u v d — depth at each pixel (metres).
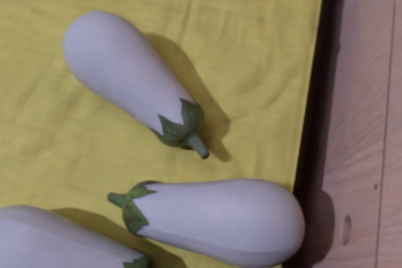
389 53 0.314
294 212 0.312
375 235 0.276
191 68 0.415
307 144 0.559
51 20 0.429
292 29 0.429
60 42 0.422
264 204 0.304
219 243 0.306
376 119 0.314
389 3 0.333
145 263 0.323
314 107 0.558
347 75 0.420
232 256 0.308
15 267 0.290
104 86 0.350
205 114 0.401
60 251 0.302
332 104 0.461
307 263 0.441
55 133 0.395
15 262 0.290
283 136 0.396
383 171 0.287
